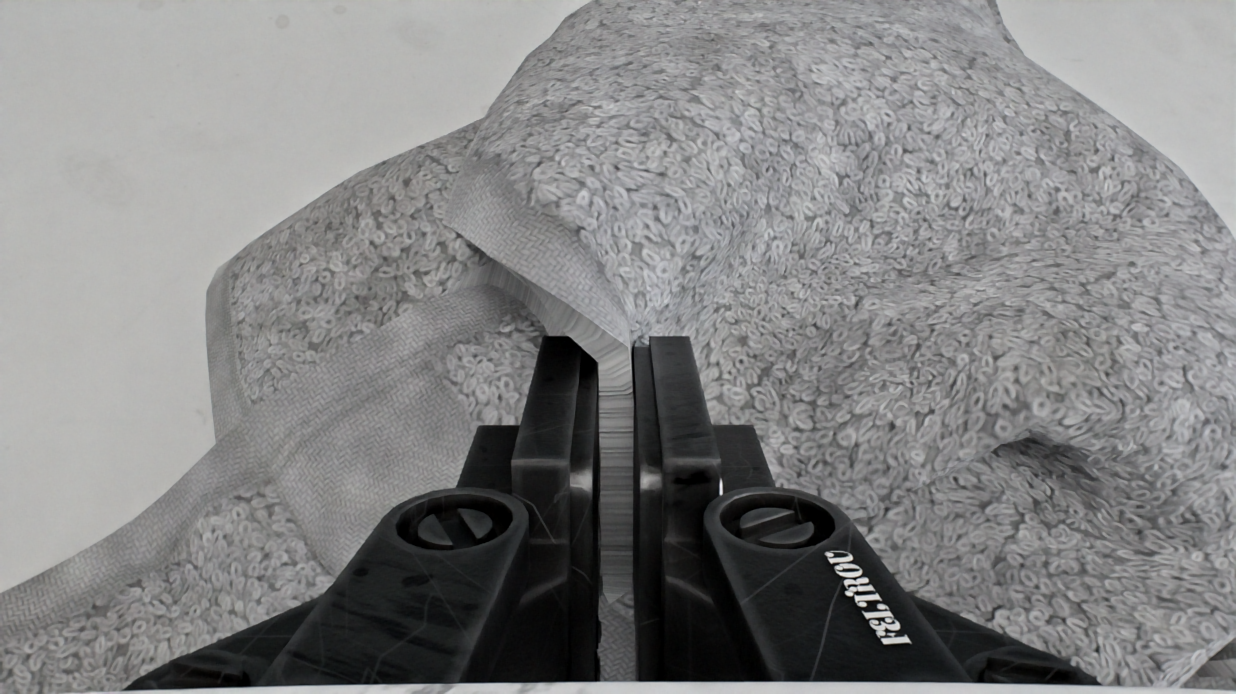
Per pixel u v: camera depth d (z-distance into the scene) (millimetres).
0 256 189
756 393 131
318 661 59
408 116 223
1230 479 112
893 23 153
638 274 115
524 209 110
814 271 136
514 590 72
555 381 100
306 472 141
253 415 145
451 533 77
